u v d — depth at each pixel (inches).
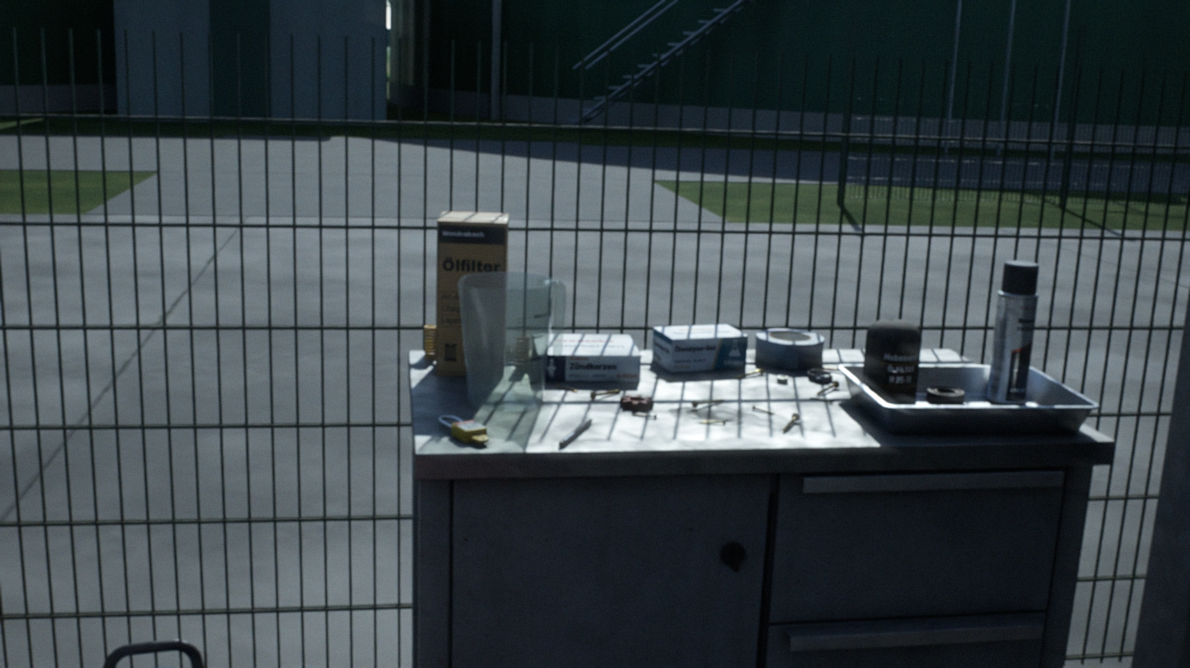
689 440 71.51
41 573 128.33
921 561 75.52
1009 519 75.84
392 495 155.23
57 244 330.22
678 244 368.86
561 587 72.08
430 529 70.29
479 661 72.35
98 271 294.39
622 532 71.89
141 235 349.92
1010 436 74.47
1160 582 39.44
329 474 161.86
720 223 418.64
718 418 76.06
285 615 121.48
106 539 137.87
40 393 192.81
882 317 274.66
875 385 78.65
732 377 85.89
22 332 231.68
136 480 156.70
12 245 326.30
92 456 93.96
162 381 202.32
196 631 117.32
